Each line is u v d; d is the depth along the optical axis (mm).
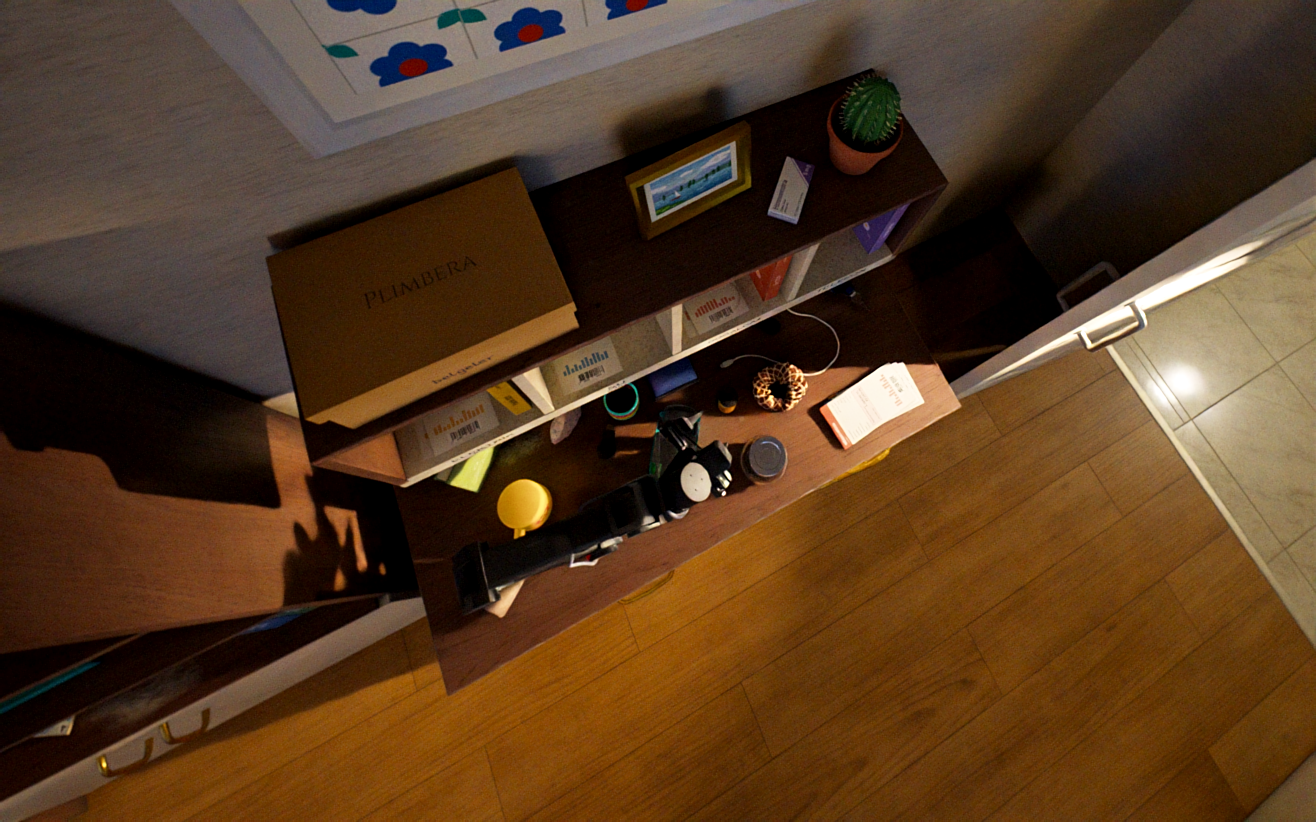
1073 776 1932
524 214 863
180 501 841
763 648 1982
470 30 683
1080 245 2361
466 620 1307
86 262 715
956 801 1875
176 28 552
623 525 1100
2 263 666
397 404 833
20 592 596
